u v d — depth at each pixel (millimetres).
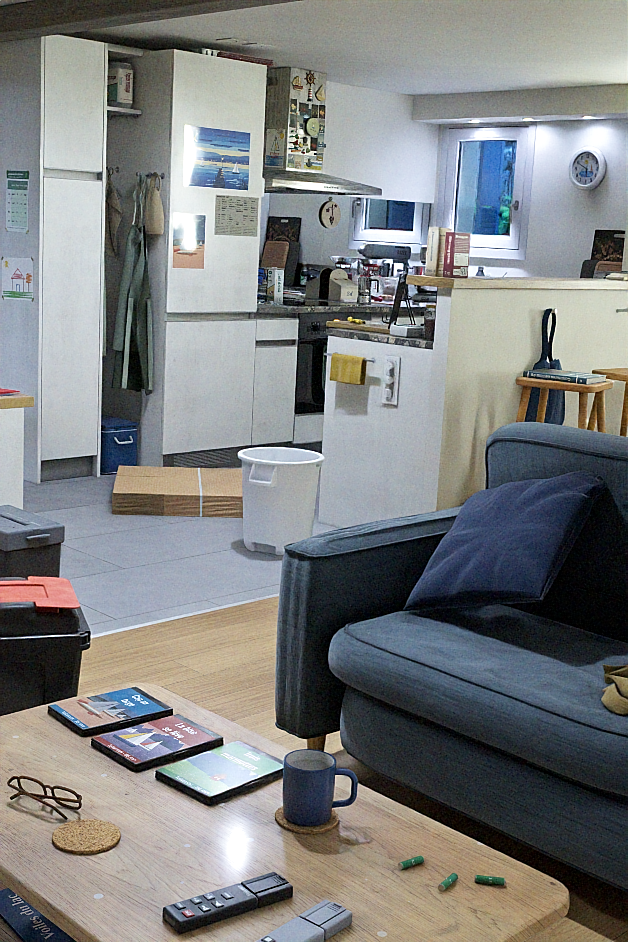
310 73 7241
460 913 1678
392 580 3068
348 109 7894
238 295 6737
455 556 2924
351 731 2879
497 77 7151
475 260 8398
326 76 7344
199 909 1622
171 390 6526
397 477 5360
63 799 1888
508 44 5937
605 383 5052
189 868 1759
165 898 1678
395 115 8201
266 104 7312
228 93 6455
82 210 6155
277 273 7296
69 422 6314
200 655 3882
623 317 5970
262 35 6054
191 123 6323
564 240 7872
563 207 7854
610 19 5148
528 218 8047
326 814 1897
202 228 6486
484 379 5294
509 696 2509
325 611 2922
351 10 5252
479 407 5303
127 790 1991
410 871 1783
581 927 2445
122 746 2122
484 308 5212
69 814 1900
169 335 6456
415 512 5304
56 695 2703
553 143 7863
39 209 5990
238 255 6689
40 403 6176
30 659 2665
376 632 2830
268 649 3970
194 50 6361
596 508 2978
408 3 5028
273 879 1705
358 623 2920
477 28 5535
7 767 2051
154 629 4108
